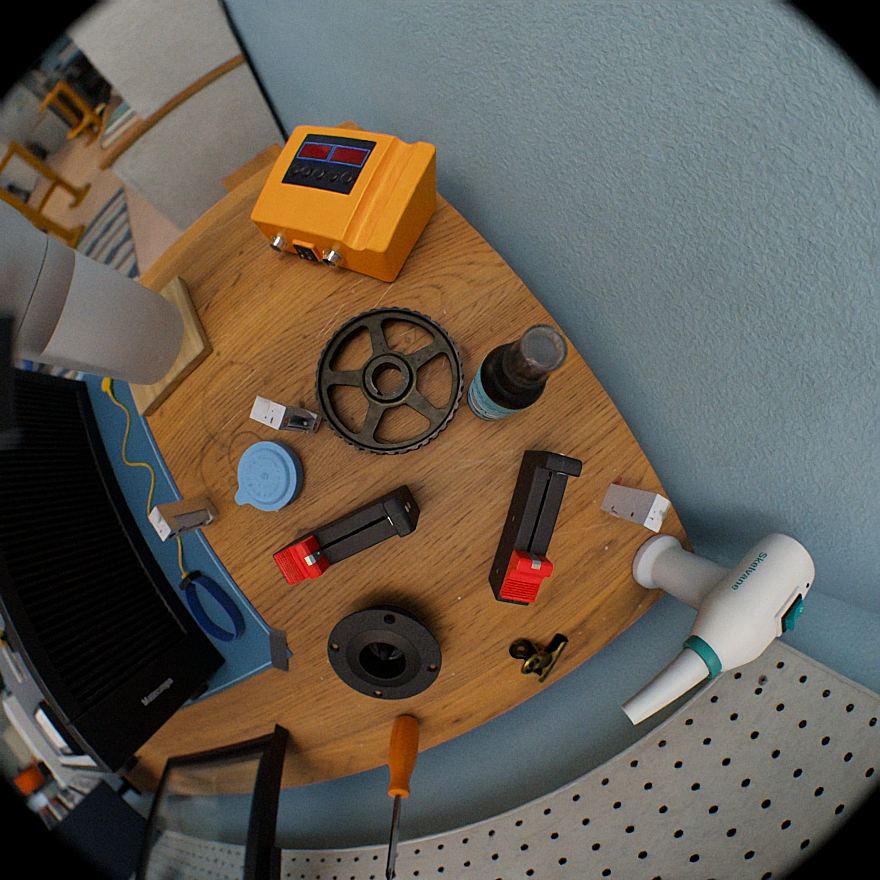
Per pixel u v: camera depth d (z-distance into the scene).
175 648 0.211
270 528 0.266
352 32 0.159
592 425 0.273
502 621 0.267
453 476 0.270
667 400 0.244
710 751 0.102
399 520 0.205
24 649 0.062
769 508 0.177
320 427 0.269
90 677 0.108
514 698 0.266
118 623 0.180
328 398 0.252
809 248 0.068
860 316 0.057
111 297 0.153
